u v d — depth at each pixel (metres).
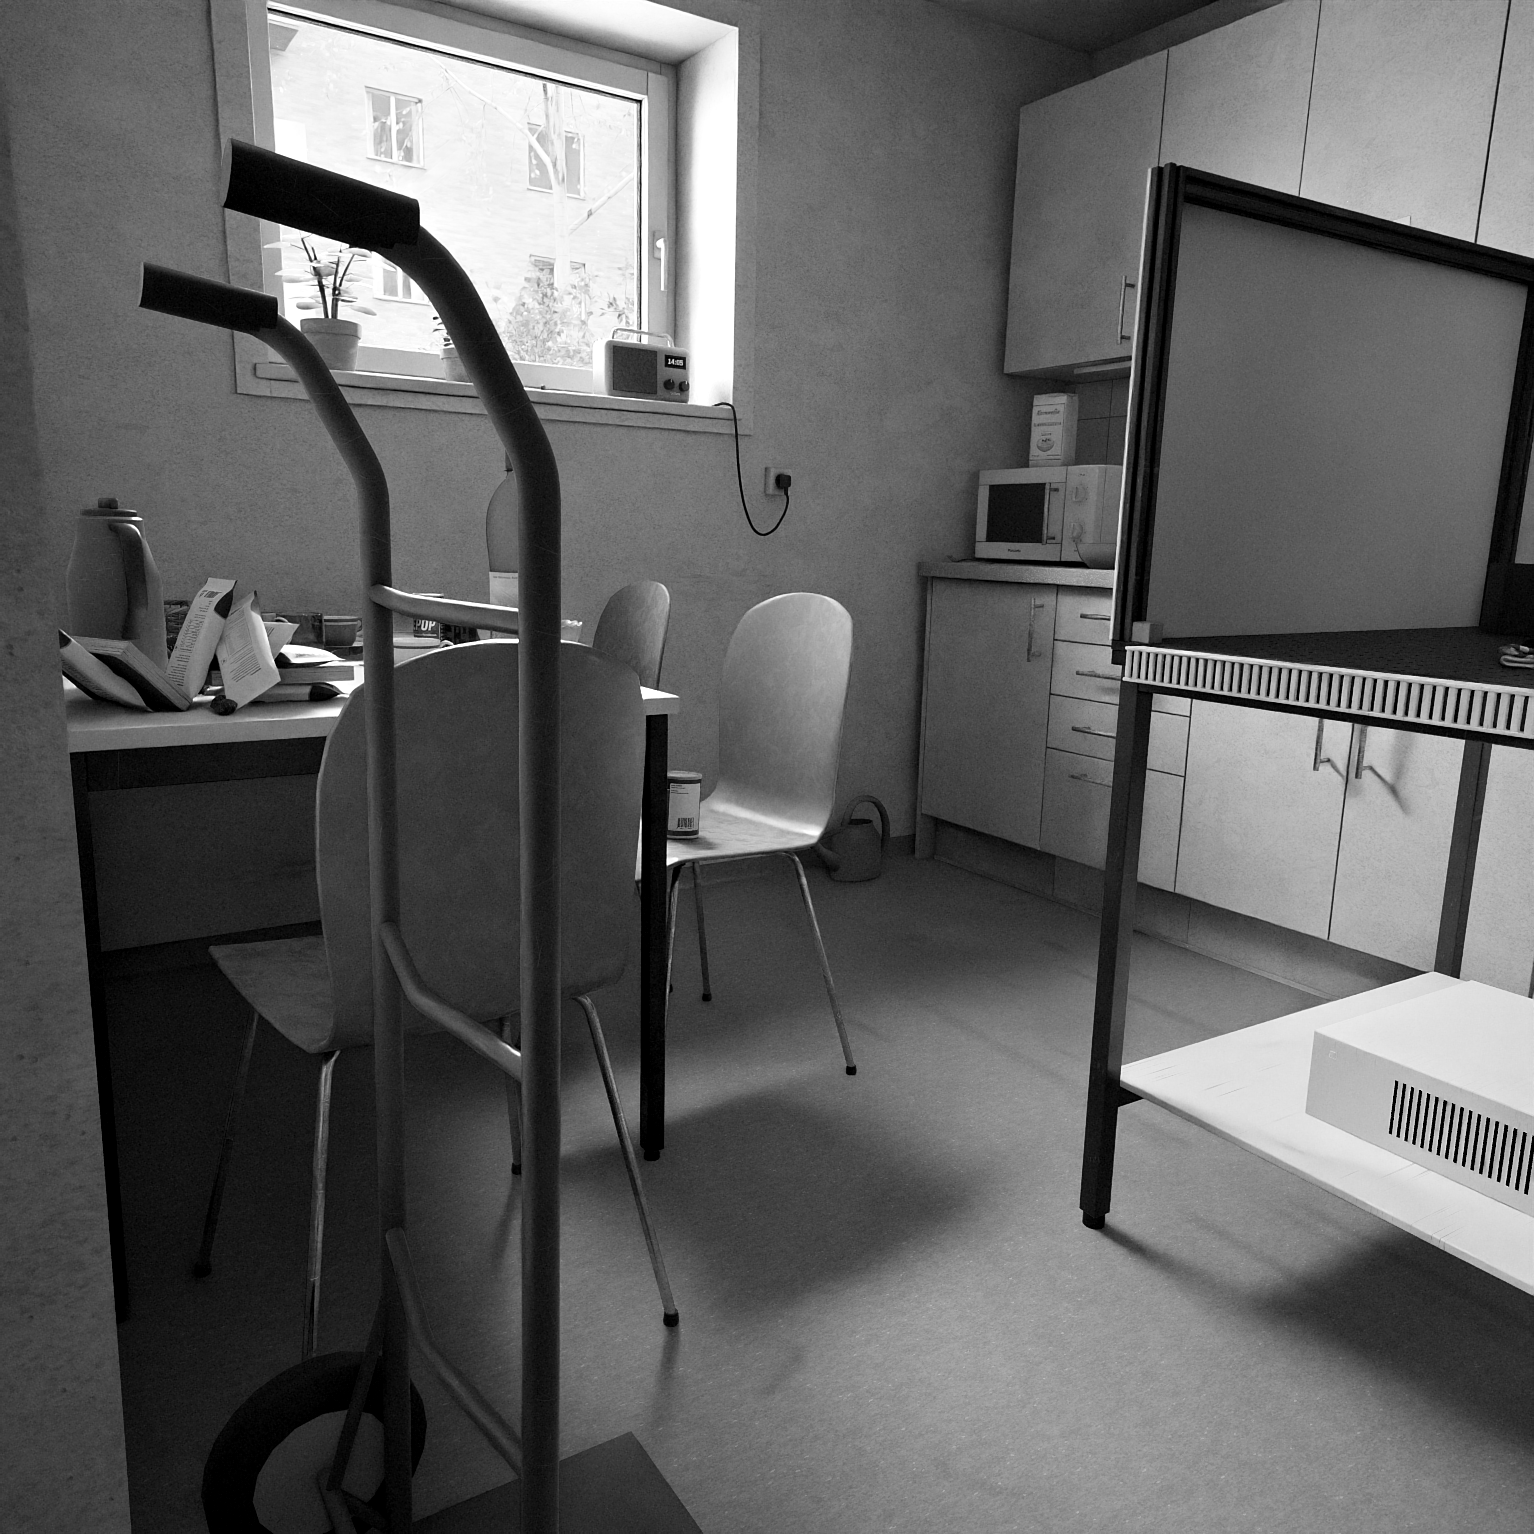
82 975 0.500
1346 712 1.312
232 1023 2.397
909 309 3.448
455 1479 1.270
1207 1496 1.275
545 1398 0.797
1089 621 3.072
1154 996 2.662
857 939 2.984
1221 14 3.267
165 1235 1.688
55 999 0.497
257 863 2.741
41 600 0.470
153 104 2.391
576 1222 1.738
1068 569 3.063
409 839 1.198
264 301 0.906
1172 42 3.400
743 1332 1.510
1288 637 1.739
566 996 1.389
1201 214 1.565
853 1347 1.487
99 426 2.432
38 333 2.353
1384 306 1.803
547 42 3.068
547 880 0.731
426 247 0.631
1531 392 2.003
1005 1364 1.465
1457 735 1.256
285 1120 2.015
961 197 3.478
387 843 1.029
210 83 2.436
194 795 2.645
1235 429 1.674
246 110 2.465
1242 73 2.862
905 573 3.606
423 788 1.186
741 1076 2.215
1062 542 3.314
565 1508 1.227
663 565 3.164
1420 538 1.960
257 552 2.628
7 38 2.255
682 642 3.235
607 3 2.899
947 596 3.515
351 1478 1.157
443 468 2.812
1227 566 1.716
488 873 1.259
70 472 2.419
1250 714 2.703
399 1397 1.128
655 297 3.319
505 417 0.672
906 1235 1.727
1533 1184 1.396
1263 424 1.704
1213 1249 1.716
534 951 0.738
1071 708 3.147
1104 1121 1.719
